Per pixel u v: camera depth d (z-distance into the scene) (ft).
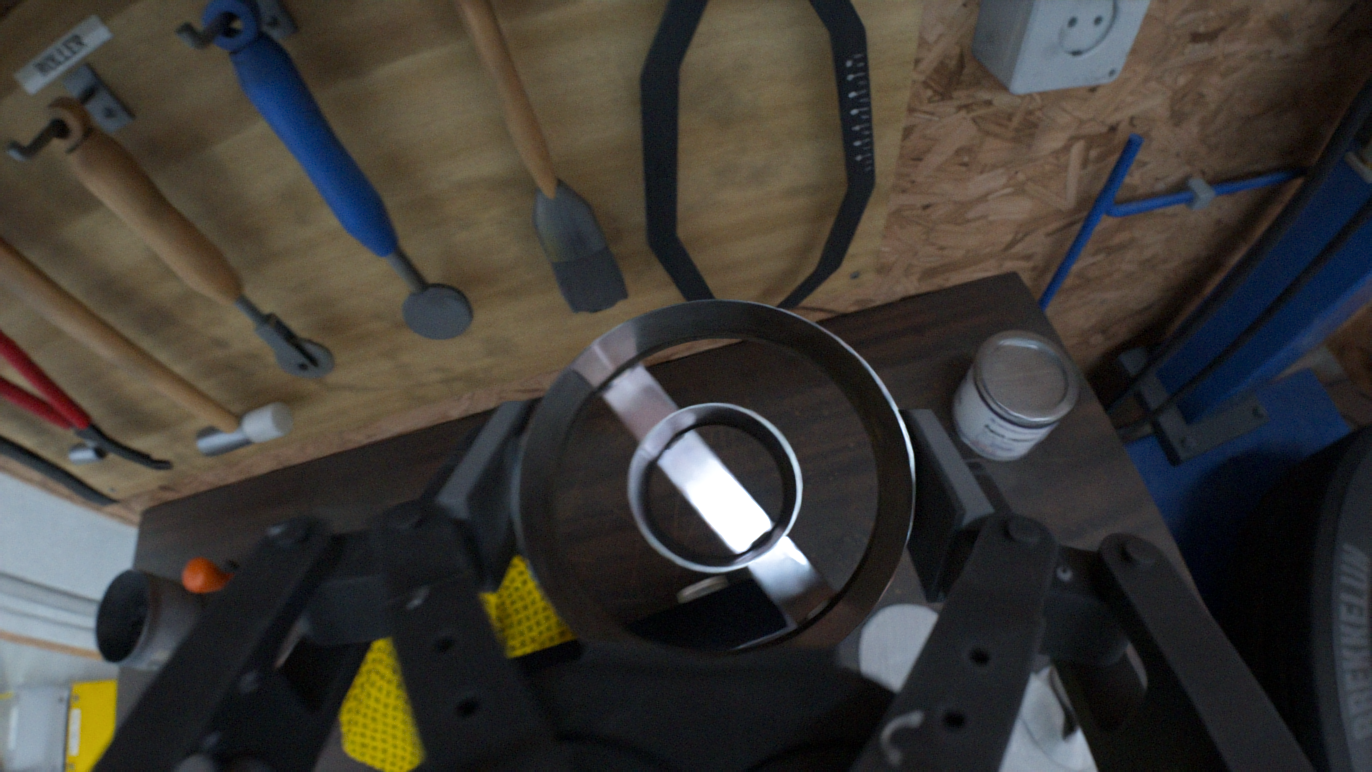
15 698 3.477
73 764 3.184
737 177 1.063
